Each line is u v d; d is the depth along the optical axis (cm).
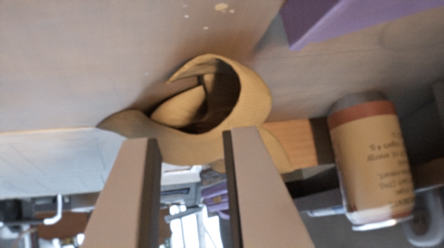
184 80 23.6
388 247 47.7
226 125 18.2
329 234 64.5
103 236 6.3
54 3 13.6
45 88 21.2
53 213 282.7
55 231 278.6
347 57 23.6
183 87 24.8
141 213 6.7
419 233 34.5
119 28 16.4
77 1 13.8
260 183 6.9
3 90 20.3
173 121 23.6
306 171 47.7
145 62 20.3
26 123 26.7
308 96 30.7
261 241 6.0
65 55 17.9
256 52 21.1
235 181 7.1
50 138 31.1
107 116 28.2
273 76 25.2
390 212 28.4
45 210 277.7
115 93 23.9
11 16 13.7
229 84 23.1
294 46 16.0
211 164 33.0
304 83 27.4
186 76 20.9
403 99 36.1
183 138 20.6
